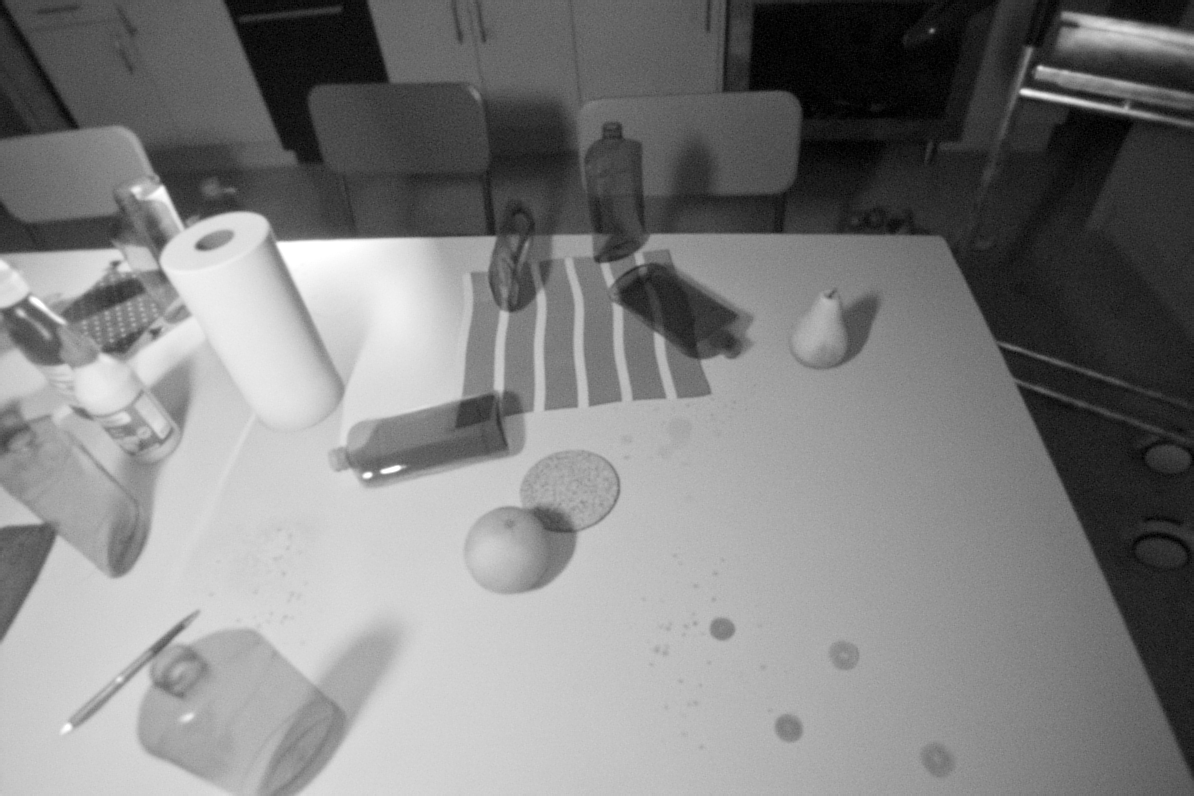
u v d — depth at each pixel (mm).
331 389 753
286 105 2716
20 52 2575
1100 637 517
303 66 2589
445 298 906
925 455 663
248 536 646
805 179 2569
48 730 514
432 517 650
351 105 1397
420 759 489
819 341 714
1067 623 528
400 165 1460
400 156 1447
